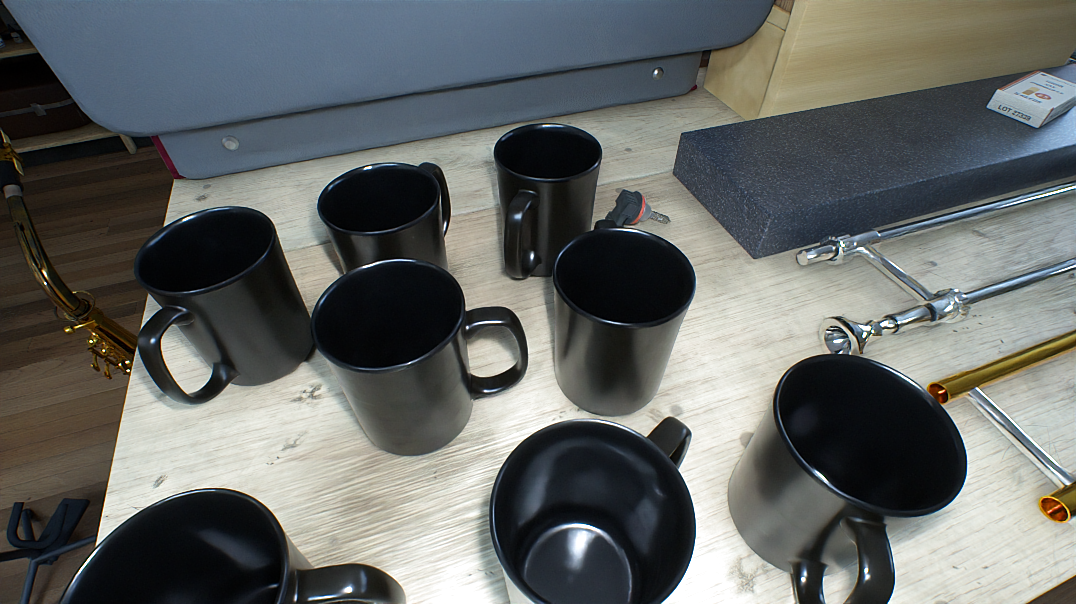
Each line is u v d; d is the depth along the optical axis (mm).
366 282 320
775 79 553
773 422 248
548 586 284
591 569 290
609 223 360
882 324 390
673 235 500
